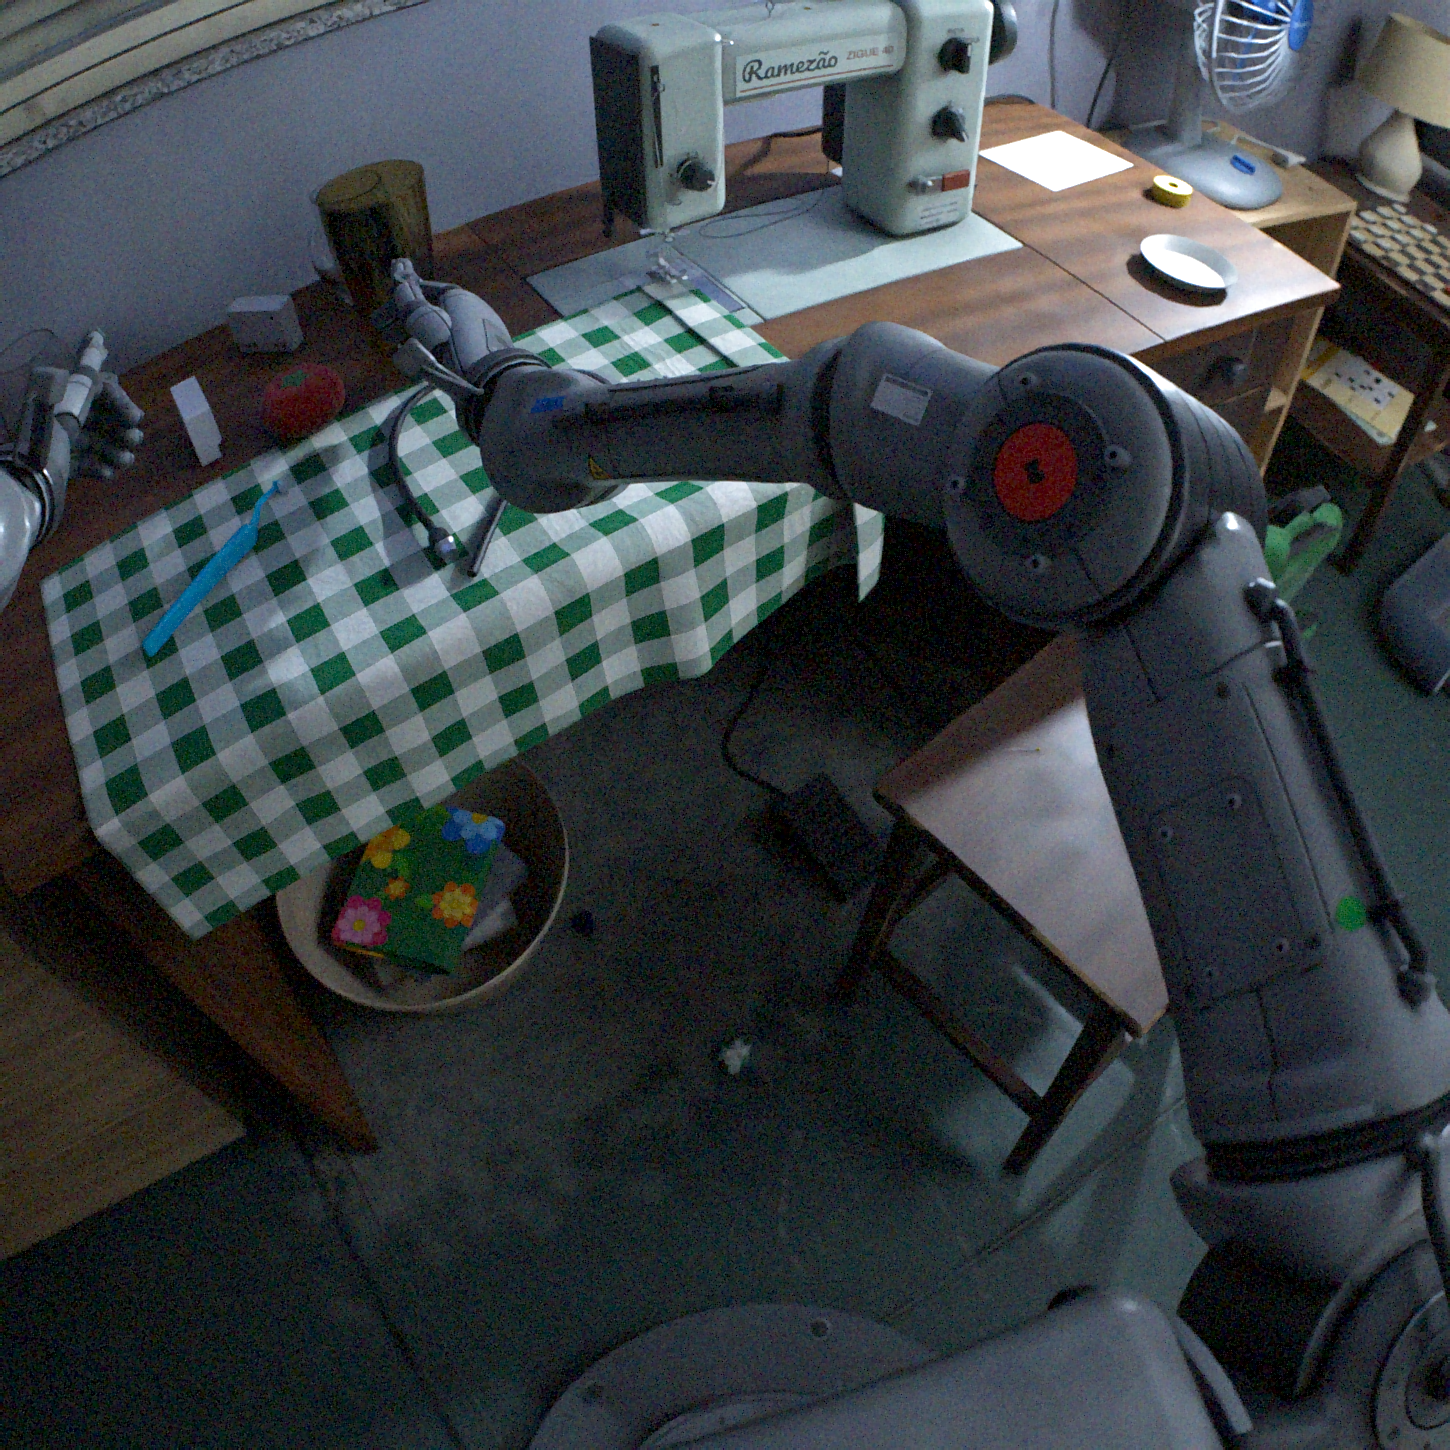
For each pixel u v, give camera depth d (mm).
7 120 615
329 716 621
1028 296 854
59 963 806
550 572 659
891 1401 218
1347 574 1727
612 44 655
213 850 643
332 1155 1209
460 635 641
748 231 907
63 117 644
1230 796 291
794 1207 1190
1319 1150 261
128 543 699
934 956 1359
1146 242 900
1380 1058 256
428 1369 1073
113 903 679
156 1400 1016
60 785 587
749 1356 1054
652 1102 1258
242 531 674
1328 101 1486
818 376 406
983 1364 223
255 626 651
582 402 524
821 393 404
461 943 1244
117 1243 1122
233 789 617
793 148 1014
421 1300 1118
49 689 629
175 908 654
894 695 1577
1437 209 1516
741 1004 1326
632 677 770
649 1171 1213
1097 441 305
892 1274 1146
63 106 643
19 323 753
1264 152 1325
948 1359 228
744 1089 1268
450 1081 1267
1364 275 1350
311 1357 1070
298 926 1243
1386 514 1833
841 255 883
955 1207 1187
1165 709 308
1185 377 953
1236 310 865
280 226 859
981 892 903
